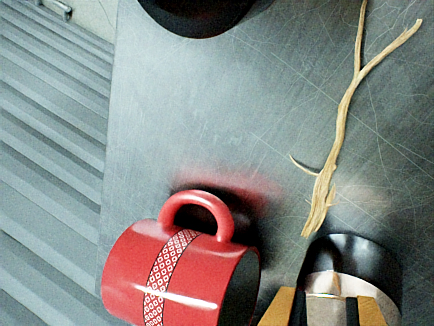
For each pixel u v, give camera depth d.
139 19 0.190
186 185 0.249
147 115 0.228
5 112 0.880
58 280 0.629
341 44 0.149
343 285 0.172
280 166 0.200
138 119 0.235
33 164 0.789
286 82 0.170
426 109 0.147
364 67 0.147
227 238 0.226
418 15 0.130
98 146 0.886
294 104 0.174
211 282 0.200
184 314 0.201
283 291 0.063
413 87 0.145
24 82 0.979
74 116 0.939
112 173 0.285
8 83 0.965
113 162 0.276
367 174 0.177
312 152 0.185
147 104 0.223
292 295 0.061
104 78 1.099
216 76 0.187
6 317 0.562
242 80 0.181
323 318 0.181
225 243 0.225
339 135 0.166
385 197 0.179
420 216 0.176
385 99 0.153
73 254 0.670
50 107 0.943
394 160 0.166
